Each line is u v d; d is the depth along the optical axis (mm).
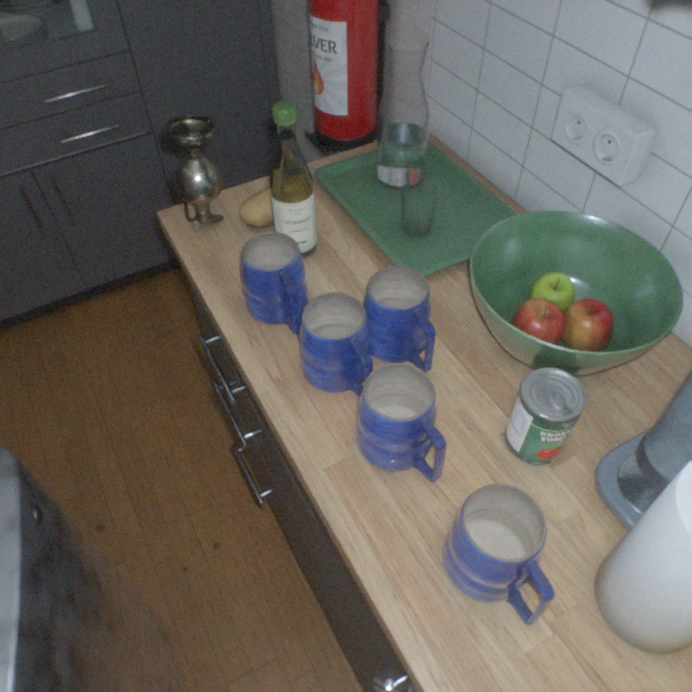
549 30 877
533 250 911
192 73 1789
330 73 1263
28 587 712
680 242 817
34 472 1776
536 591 654
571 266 914
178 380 1989
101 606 968
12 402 1944
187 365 2029
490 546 682
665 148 782
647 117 788
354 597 894
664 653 604
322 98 1320
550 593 563
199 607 1516
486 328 905
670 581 507
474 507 661
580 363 731
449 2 1048
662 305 801
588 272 906
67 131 1727
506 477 745
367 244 1036
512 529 684
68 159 1784
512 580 591
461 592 652
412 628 633
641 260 846
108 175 1881
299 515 1101
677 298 770
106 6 1555
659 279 819
